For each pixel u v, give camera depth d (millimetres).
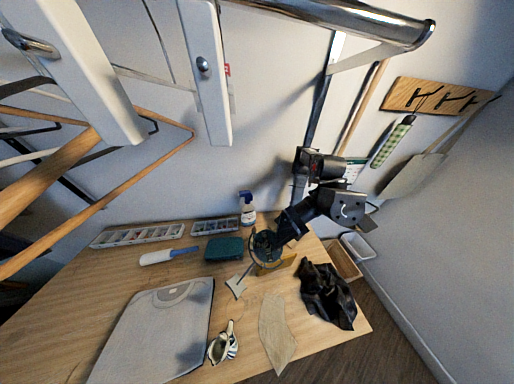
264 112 420
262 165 558
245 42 310
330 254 1358
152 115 205
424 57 405
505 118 530
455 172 665
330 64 360
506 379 569
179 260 518
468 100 523
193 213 675
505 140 533
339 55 360
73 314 375
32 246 88
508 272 547
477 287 625
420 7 328
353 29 159
